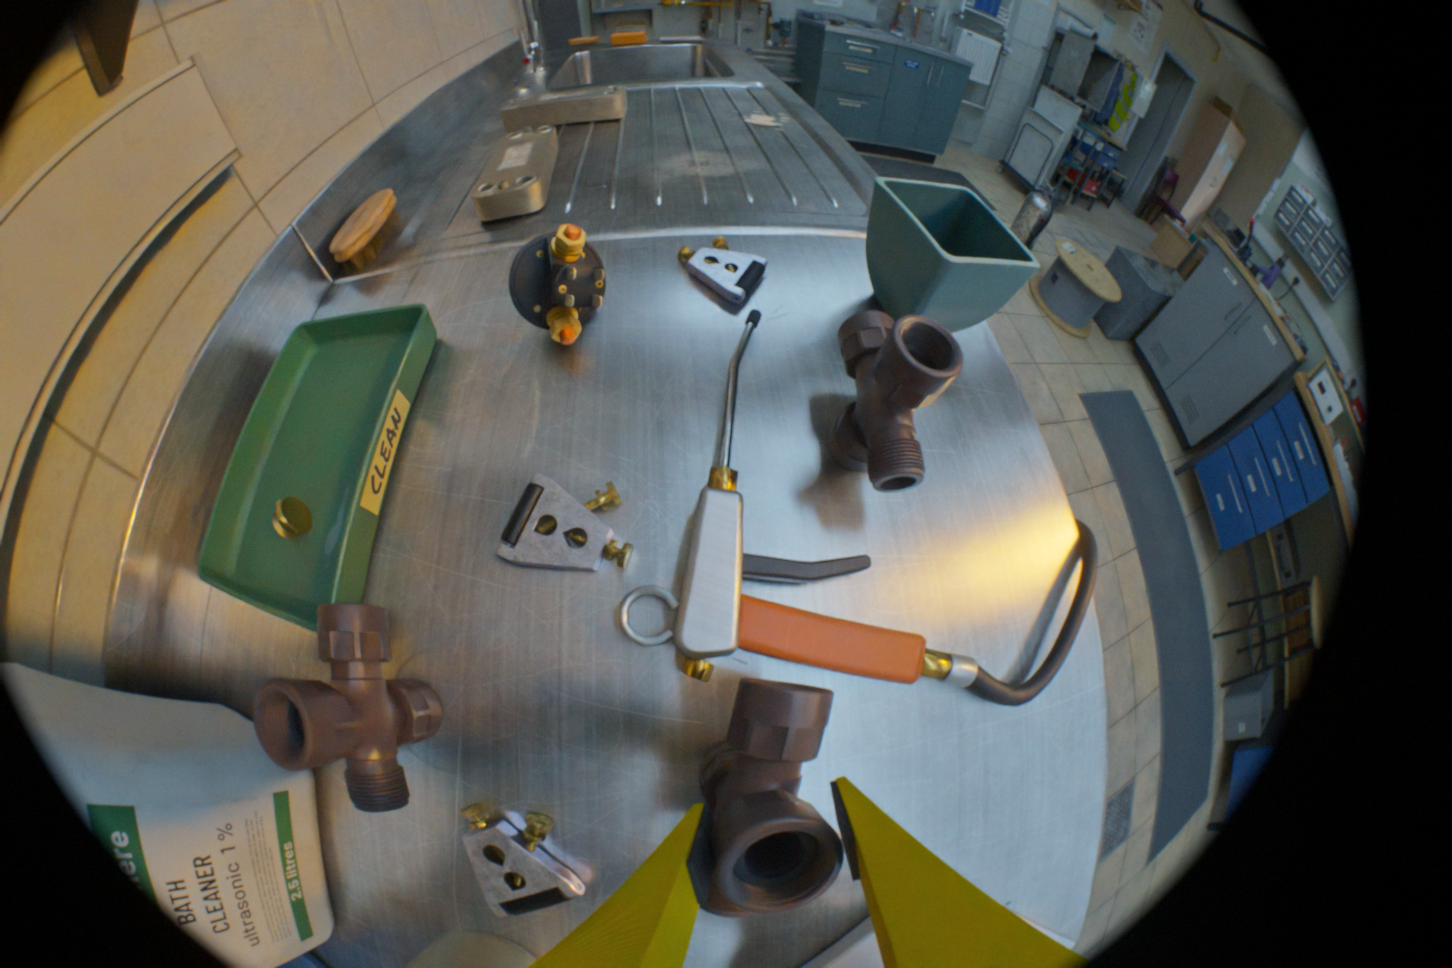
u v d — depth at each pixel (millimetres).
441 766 129
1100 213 2259
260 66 173
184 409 165
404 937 61
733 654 160
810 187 379
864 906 77
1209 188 1382
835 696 145
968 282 183
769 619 151
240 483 195
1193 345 852
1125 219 2317
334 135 305
